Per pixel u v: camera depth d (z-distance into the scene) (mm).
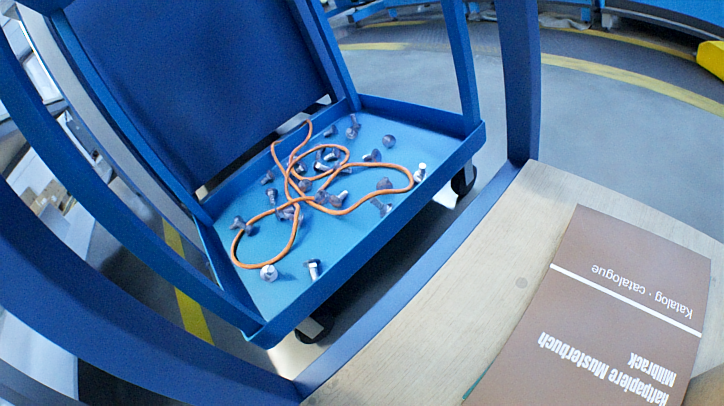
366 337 329
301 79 791
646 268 209
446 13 372
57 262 103
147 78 528
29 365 348
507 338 256
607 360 175
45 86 5029
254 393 221
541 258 303
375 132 680
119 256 1004
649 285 197
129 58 480
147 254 225
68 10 328
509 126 421
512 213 362
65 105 899
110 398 491
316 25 632
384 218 415
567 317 220
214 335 577
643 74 713
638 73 728
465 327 282
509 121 414
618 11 890
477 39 1327
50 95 5232
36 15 230
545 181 377
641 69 738
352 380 278
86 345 109
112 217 193
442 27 1659
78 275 117
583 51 945
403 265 567
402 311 321
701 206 358
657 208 417
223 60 632
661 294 184
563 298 234
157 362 147
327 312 487
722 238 290
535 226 335
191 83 604
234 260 512
